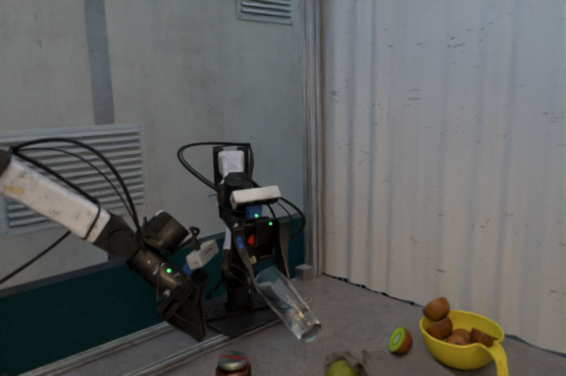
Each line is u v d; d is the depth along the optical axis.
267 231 0.925
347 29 1.324
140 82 1.645
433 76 1.155
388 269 1.326
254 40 1.956
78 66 1.502
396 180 1.267
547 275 1.020
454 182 1.150
